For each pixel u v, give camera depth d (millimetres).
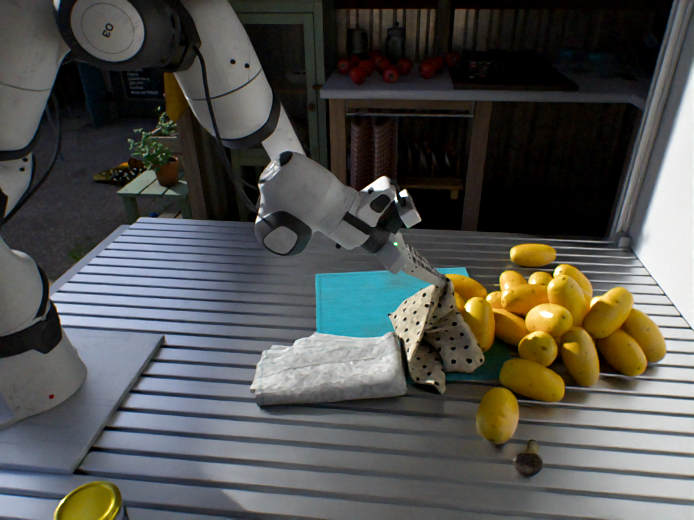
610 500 654
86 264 1199
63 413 773
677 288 1025
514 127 2894
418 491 667
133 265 1188
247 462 715
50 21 556
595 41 2652
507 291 923
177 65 596
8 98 571
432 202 3069
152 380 852
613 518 633
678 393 819
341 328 969
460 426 762
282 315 1017
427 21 2682
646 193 1177
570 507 646
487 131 2178
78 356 860
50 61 582
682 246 1014
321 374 817
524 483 677
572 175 2999
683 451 721
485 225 3033
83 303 1058
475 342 855
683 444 731
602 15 2584
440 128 2846
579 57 2684
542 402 805
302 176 747
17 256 699
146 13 523
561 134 2889
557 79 2183
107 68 546
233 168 2620
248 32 2664
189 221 1397
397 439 742
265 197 780
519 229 2982
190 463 707
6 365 732
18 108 585
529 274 1143
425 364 866
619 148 2903
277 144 824
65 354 802
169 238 1308
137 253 1239
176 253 1238
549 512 641
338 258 1212
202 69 590
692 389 827
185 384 843
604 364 880
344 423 769
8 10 526
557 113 2846
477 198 2332
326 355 855
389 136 2266
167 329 974
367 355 855
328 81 2277
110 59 534
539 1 2535
